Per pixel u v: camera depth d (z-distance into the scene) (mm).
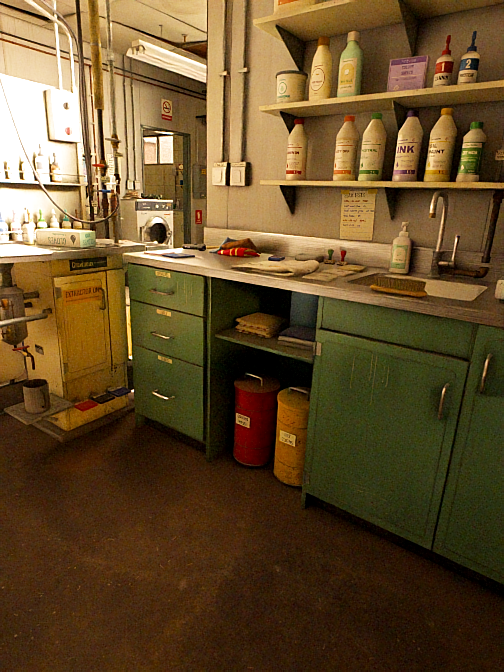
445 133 1496
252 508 1703
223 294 1811
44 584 1340
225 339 1789
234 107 2109
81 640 1177
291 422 1748
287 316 2129
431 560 1480
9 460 1945
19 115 1994
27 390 1894
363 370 1399
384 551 1518
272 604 1303
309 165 1947
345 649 1180
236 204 2229
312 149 1922
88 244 2008
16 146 2011
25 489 1762
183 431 2009
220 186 2264
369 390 1402
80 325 2052
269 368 2247
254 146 2091
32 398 1904
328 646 1187
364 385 1409
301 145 1818
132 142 5743
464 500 1297
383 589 1369
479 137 1446
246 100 2062
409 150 1569
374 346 1358
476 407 1218
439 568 1456
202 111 6627
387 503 1455
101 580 1361
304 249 2033
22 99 1990
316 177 1940
